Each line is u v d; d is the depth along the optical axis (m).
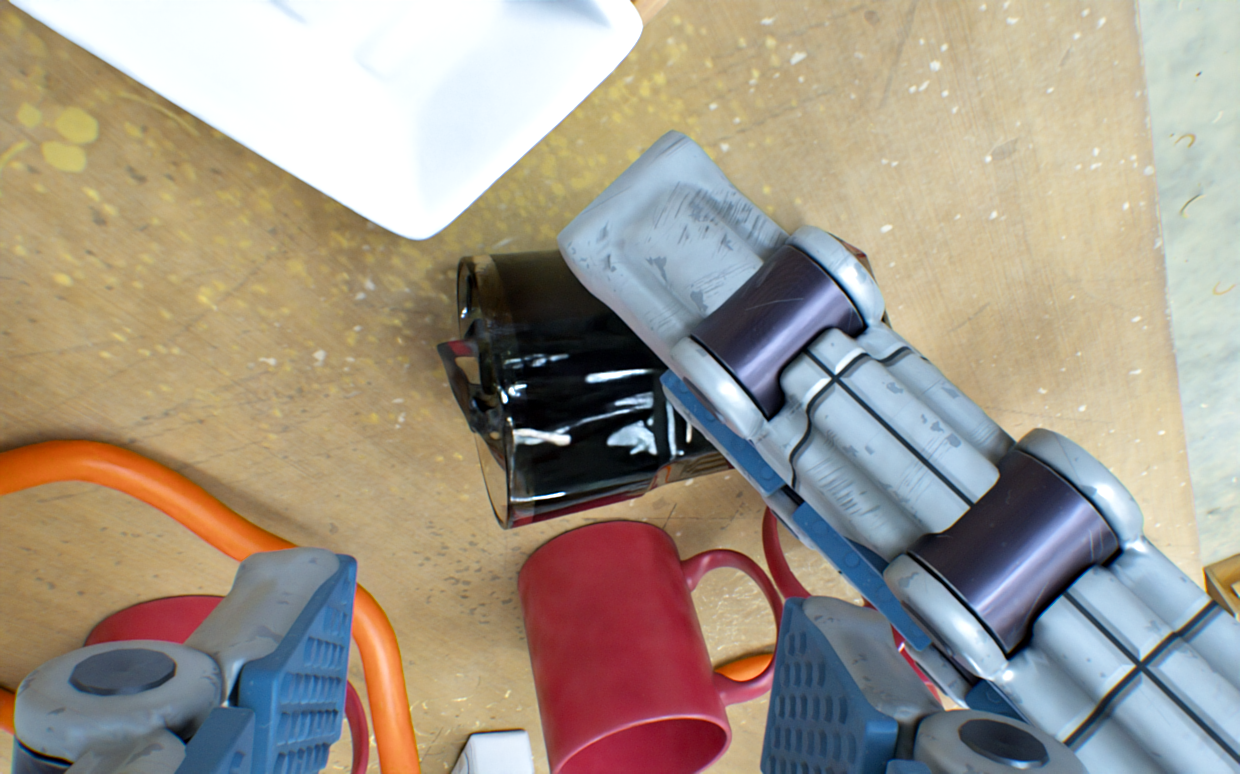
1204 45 1.548
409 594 0.498
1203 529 2.765
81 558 0.423
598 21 0.252
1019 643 0.123
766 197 0.366
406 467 0.429
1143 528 0.630
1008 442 0.128
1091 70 0.359
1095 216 0.414
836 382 0.131
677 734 0.497
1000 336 0.458
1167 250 1.877
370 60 0.267
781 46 0.323
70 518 0.404
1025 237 0.414
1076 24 0.344
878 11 0.322
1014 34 0.340
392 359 0.382
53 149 0.292
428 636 0.531
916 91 0.348
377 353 0.378
